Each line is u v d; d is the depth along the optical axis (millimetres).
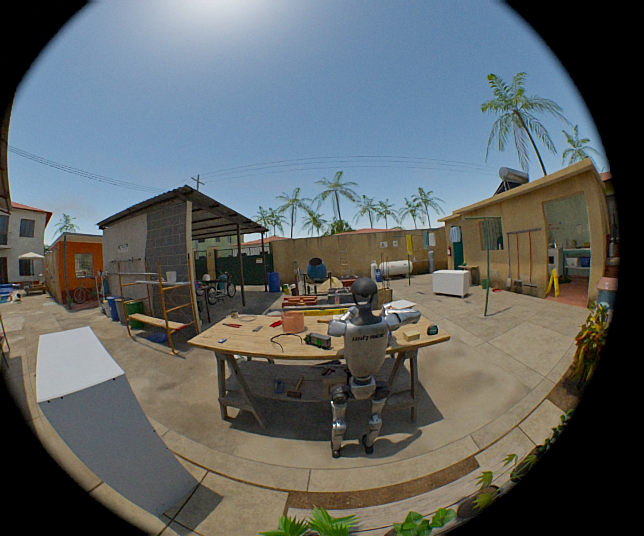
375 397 717
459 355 1448
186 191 3048
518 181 2790
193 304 2913
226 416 1118
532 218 1712
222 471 520
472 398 744
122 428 253
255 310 4800
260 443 854
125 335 2389
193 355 2224
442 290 3900
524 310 1479
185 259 3070
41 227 4342
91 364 347
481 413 527
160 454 322
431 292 4457
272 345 1101
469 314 2386
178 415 993
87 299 4132
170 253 3142
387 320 738
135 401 389
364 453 674
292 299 3698
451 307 2997
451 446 418
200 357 2195
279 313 3046
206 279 5051
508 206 2480
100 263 5103
